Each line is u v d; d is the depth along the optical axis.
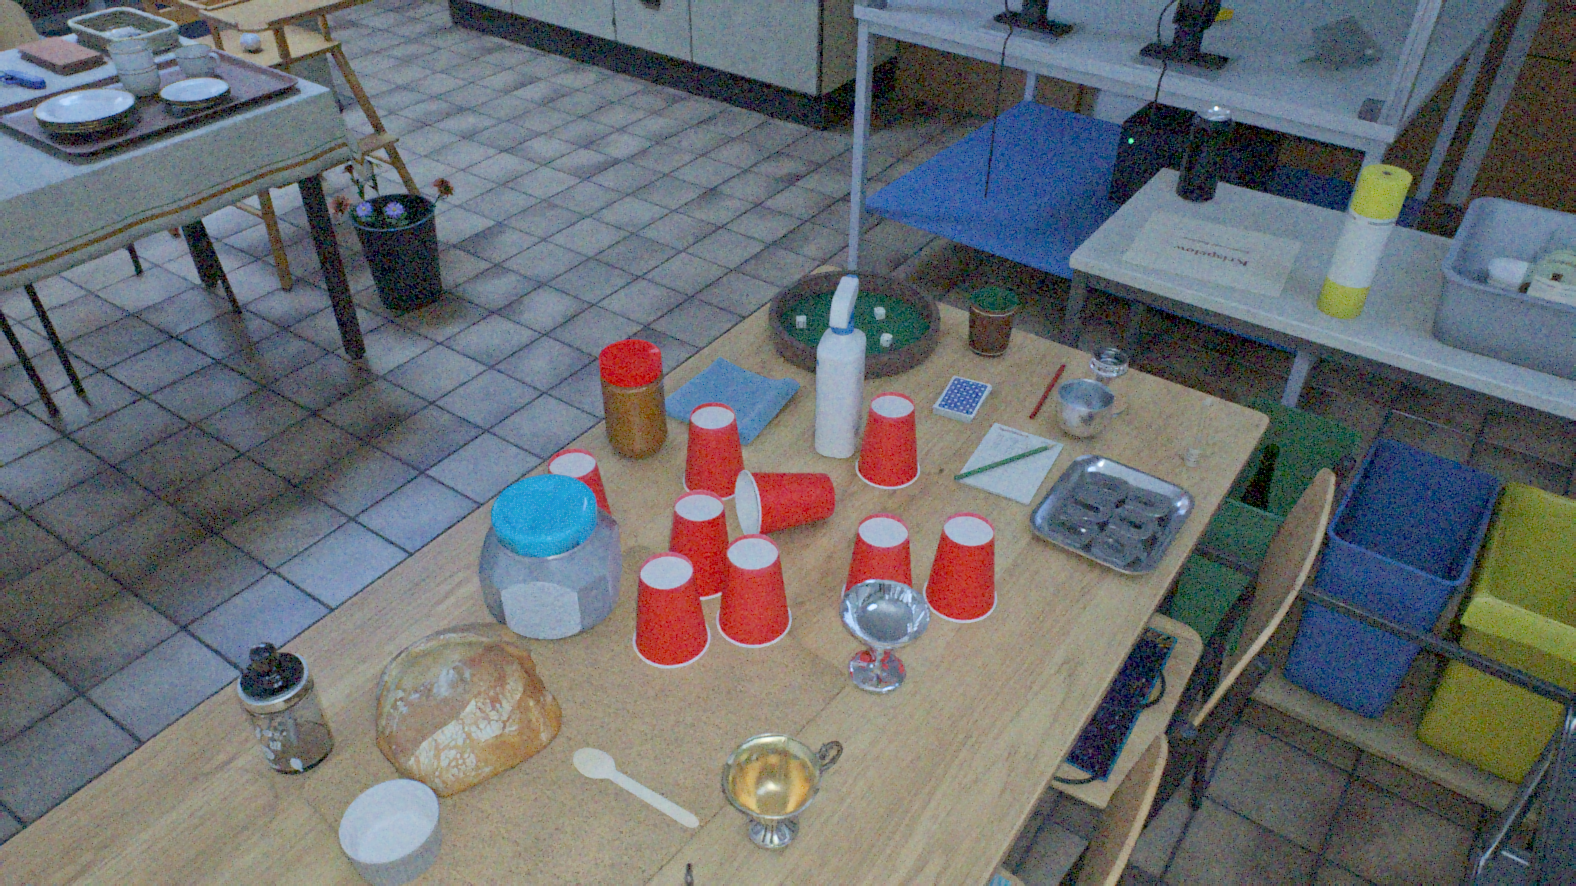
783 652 1.311
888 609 1.274
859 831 1.131
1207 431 1.659
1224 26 2.875
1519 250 1.754
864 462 1.553
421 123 4.403
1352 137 2.431
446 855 1.104
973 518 1.348
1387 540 2.176
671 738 1.214
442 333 3.218
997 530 1.485
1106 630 1.347
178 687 2.208
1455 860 1.943
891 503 1.525
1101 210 3.362
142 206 2.417
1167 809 2.010
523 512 1.263
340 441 2.821
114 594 2.406
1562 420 1.542
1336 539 1.872
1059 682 1.284
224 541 2.533
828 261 3.573
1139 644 1.715
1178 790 2.041
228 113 2.553
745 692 1.264
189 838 1.122
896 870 1.098
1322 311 1.693
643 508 1.513
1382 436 2.876
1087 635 1.341
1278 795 2.037
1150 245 1.848
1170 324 3.295
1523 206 1.729
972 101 4.497
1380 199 1.566
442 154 4.179
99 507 2.620
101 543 2.526
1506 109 3.185
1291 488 2.239
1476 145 3.605
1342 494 2.696
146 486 2.680
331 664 1.296
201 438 2.825
